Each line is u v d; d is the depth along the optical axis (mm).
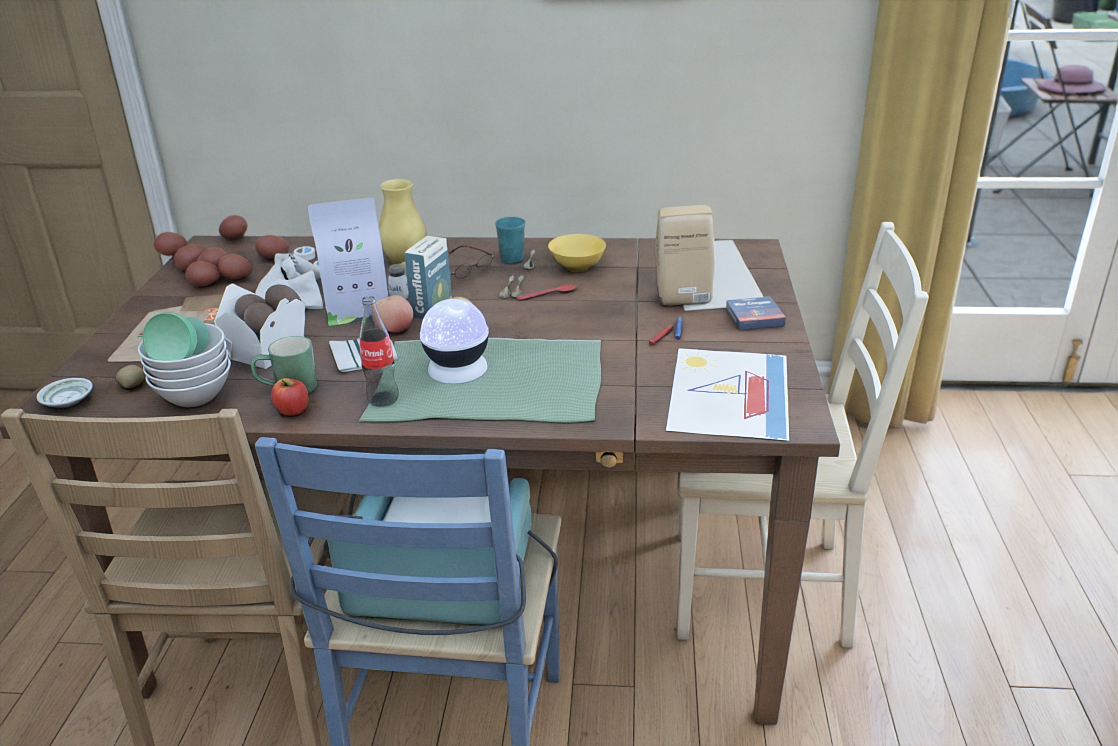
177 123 2840
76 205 3008
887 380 1908
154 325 1777
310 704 1904
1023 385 3282
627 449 1707
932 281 2790
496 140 2797
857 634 2306
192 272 2235
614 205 2871
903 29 2482
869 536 2606
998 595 2405
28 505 2812
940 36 2446
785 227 2867
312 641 1716
